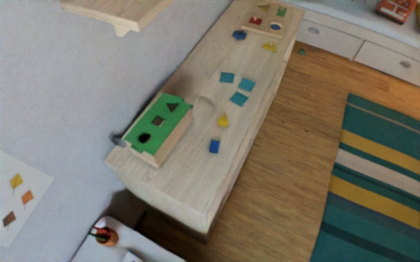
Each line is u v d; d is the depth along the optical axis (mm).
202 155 765
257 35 1085
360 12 1777
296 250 1254
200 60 998
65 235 746
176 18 856
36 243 629
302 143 1605
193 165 747
